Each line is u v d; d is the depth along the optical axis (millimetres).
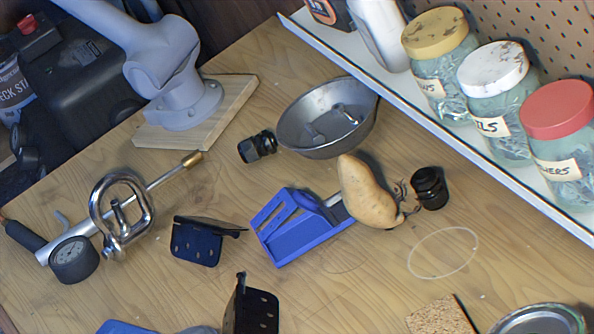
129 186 2454
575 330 1756
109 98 3008
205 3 3228
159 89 2561
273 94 2591
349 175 2154
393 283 2146
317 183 2375
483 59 1676
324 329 2149
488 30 1782
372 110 2367
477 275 2079
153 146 2646
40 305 2502
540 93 1594
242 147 2466
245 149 2463
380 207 2181
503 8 1700
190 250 2388
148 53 2553
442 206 2198
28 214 2699
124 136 2721
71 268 2476
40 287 2536
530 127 1567
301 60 2619
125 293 2417
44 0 4810
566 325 1774
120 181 2436
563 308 1792
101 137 2755
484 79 1652
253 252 2336
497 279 2057
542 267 2033
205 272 2358
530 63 1731
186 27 2580
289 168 2433
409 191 2260
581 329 1760
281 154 2468
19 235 2618
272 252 2305
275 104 2569
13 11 4797
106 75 2991
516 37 1719
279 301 2233
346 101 2467
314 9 2053
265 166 2467
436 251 2148
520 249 2074
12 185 4660
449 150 2280
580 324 1765
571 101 1563
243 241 2365
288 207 2252
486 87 1647
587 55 1580
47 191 2720
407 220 2220
